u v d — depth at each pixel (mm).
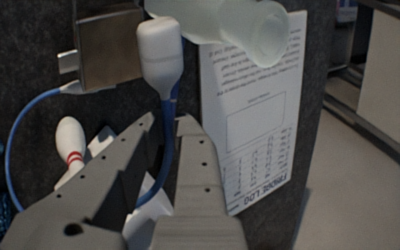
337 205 831
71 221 56
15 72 189
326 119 1251
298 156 432
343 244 710
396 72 906
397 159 1019
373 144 1102
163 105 110
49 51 200
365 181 917
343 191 880
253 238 449
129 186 93
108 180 84
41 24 189
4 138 199
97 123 245
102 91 237
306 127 417
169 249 52
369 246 695
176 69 102
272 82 336
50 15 191
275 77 335
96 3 208
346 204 833
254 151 362
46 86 208
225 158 338
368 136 1151
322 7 346
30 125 210
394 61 906
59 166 237
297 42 335
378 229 741
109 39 196
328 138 1128
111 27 194
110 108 247
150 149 109
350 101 1414
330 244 714
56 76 210
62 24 199
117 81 211
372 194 863
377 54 969
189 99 288
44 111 214
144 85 257
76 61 200
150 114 114
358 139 1130
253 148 359
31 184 226
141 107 263
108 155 93
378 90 994
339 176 941
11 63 185
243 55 298
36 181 228
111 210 83
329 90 1503
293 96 366
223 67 290
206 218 60
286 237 514
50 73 207
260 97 333
